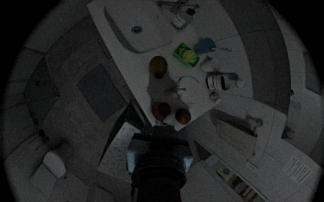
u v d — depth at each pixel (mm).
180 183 114
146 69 336
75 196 879
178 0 138
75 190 966
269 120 251
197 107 481
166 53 331
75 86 785
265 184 340
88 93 891
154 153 112
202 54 375
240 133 404
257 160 404
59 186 682
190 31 304
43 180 386
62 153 739
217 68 353
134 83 344
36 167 388
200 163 2001
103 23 173
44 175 443
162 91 393
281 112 171
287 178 145
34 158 404
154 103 402
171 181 88
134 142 133
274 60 101
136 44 368
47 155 521
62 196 623
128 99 1116
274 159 258
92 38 600
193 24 281
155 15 254
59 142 897
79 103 889
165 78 375
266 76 175
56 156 588
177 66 369
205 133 1002
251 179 505
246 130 380
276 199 198
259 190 409
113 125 1165
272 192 257
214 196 1228
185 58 293
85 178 1268
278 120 198
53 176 603
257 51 145
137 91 360
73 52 568
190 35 315
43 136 689
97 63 796
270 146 279
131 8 215
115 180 1498
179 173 103
